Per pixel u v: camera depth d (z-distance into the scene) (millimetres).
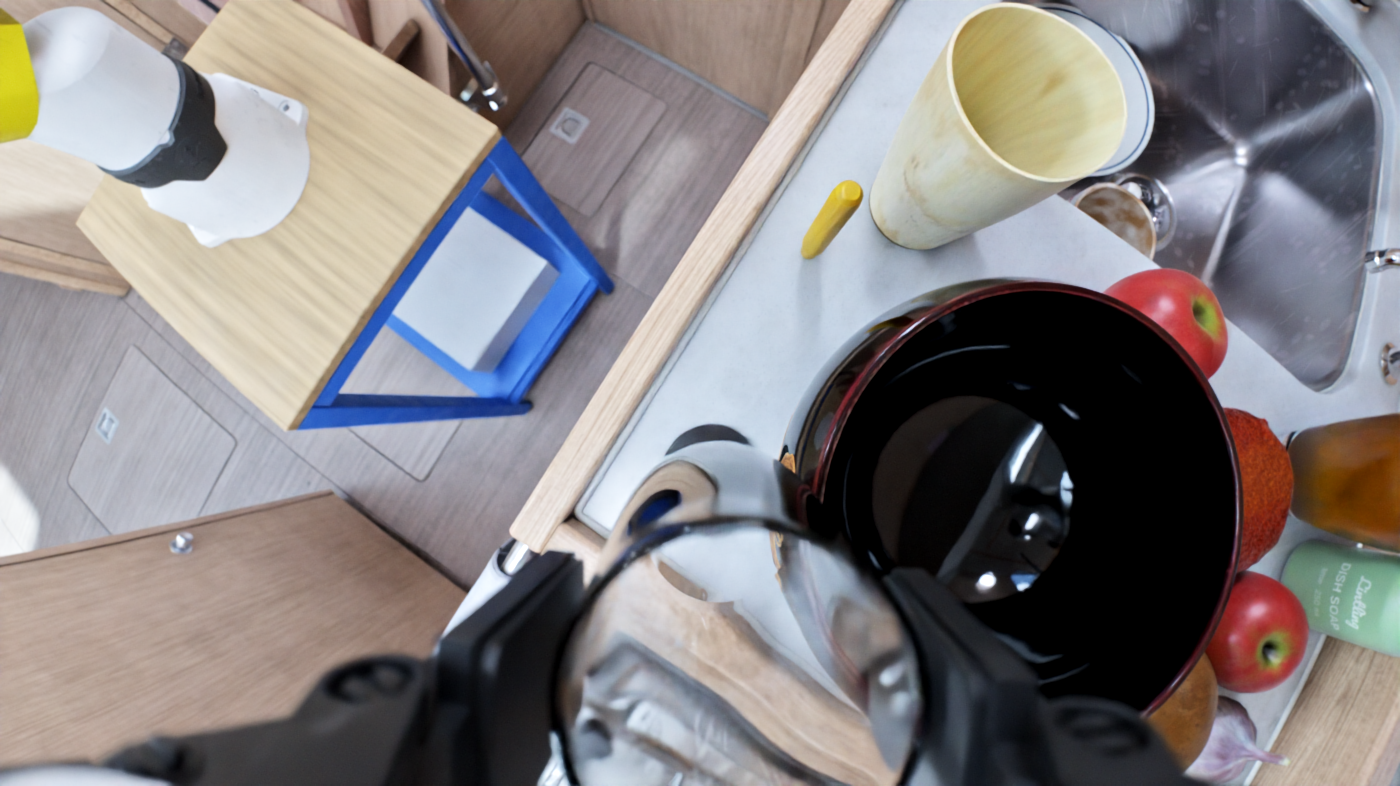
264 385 469
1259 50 379
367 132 494
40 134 274
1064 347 217
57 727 366
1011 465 254
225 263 483
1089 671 188
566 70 1268
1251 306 390
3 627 399
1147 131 455
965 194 197
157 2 938
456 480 1168
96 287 1137
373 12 907
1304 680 251
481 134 491
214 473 1178
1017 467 253
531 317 1052
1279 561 263
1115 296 242
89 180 1000
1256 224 422
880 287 285
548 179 1239
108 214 492
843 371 173
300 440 1183
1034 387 240
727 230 269
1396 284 279
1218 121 462
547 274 997
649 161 1239
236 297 479
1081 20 470
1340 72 332
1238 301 407
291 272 480
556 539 254
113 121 308
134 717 445
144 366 1210
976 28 186
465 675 55
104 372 1210
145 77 320
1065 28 176
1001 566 244
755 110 1244
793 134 274
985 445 259
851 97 297
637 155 1241
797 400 279
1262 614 206
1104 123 182
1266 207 417
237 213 452
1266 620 204
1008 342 231
